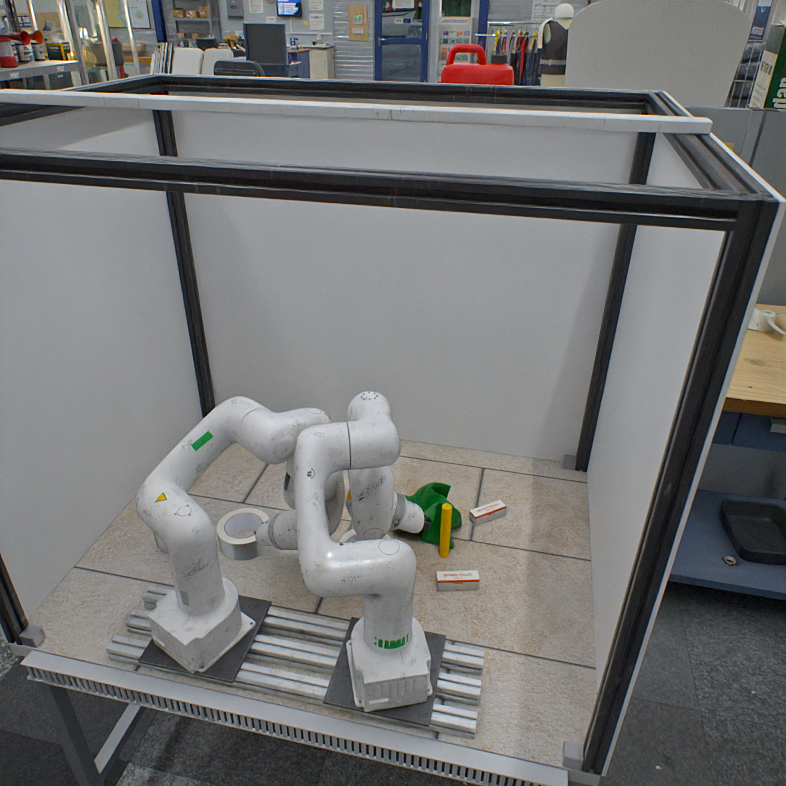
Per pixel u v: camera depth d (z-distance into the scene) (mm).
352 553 979
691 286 835
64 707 1335
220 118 1456
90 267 1313
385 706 1066
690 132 839
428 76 13281
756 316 1956
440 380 1665
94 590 1324
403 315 1597
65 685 1189
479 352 1601
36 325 1187
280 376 1771
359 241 1527
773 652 2045
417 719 1054
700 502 2349
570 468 1675
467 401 1678
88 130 1258
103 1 4571
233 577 1357
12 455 1169
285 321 1681
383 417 1095
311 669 1166
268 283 1637
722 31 1832
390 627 1027
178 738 1792
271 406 1829
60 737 1377
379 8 12877
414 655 1069
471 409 1687
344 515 1522
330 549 981
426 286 1546
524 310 1521
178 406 1726
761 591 2009
